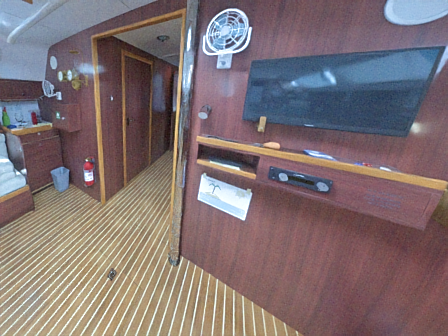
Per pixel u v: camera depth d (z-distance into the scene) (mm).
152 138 2587
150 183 2110
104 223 1457
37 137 1752
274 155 604
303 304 783
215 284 1014
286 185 601
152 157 2686
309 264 739
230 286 997
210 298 945
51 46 1718
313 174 551
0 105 1857
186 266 1115
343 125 539
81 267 1092
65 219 1490
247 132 787
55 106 1611
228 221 927
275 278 836
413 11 469
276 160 605
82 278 1028
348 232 644
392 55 459
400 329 609
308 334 794
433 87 479
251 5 689
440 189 412
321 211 680
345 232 649
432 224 524
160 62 2481
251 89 671
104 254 1182
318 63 546
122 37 1548
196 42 804
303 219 721
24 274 1042
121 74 1686
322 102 558
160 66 2499
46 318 845
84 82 1492
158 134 2786
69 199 1763
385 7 498
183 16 852
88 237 1315
